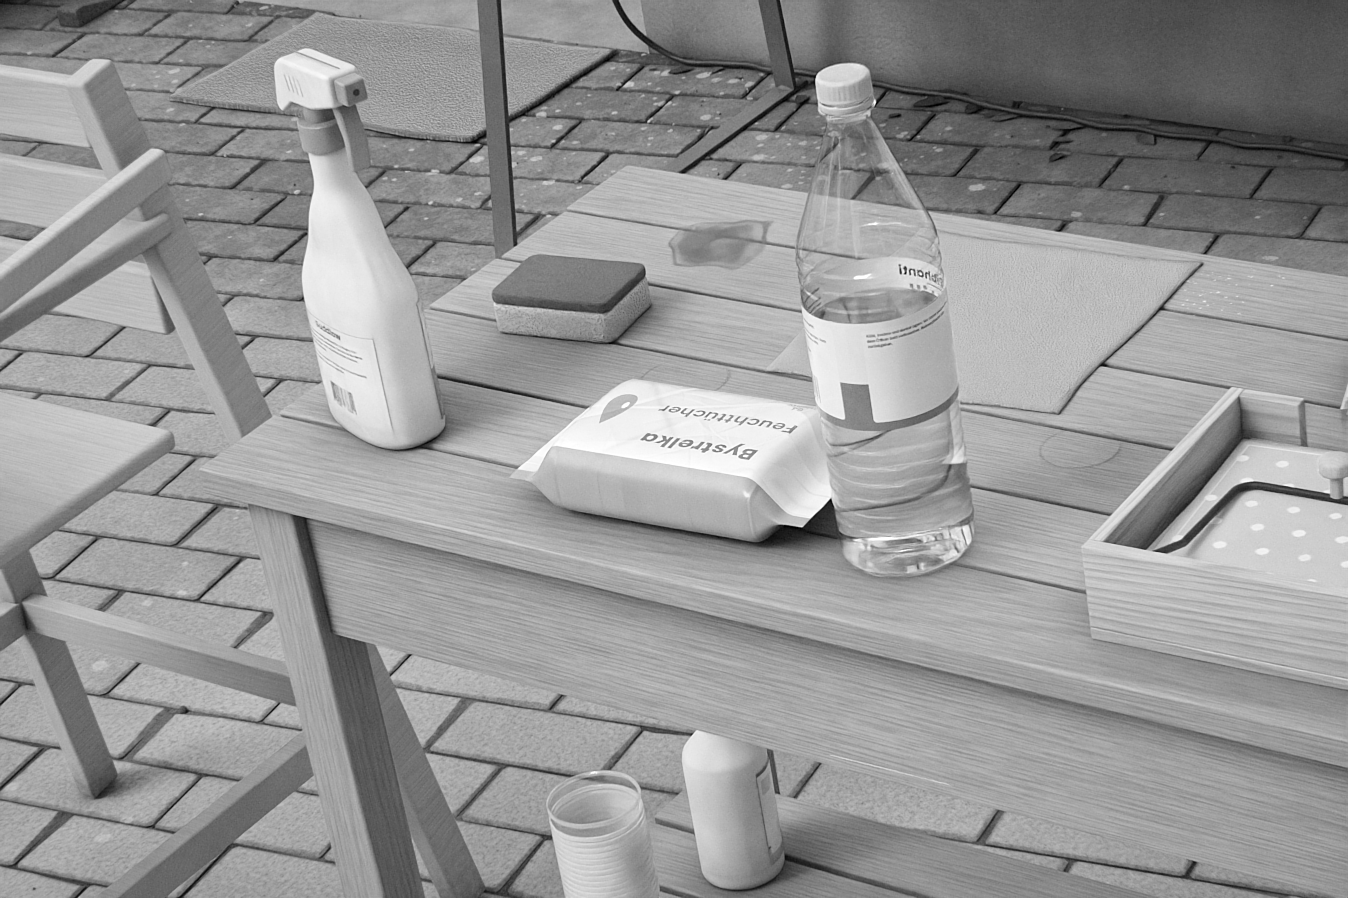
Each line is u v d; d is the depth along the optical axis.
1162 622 1.937
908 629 2.011
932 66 4.602
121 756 3.466
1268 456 2.048
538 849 3.215
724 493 2.100
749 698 2.154
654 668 2.193
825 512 2.145
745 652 2.136
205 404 4.127
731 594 2.077
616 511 2.155
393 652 3.561
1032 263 2.398
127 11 5.367
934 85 4.615
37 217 2.818
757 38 4.757
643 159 4.564
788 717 2.142
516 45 4.968
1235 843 1.971
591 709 3.409
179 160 4.804
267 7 5.285
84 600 3.754
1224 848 1.978
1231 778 1.949
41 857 3.325
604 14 5.043
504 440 2.292
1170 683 1.920
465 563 2.252
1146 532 1.990
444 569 2.268
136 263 2.809
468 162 4.644
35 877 3.296
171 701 3.542
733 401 2.180
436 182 4.601
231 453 2.336
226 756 3.434
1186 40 4.343
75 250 2.626
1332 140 4.287
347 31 5.122
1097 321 2.308
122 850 3.315
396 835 2.469
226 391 2.817
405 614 2.315
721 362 2.347
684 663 2.174
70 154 4.885
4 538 2.706
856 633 2.029
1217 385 2.215
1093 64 4.445
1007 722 2.032
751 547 2.121
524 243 2.559
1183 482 2.022
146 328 2.828
